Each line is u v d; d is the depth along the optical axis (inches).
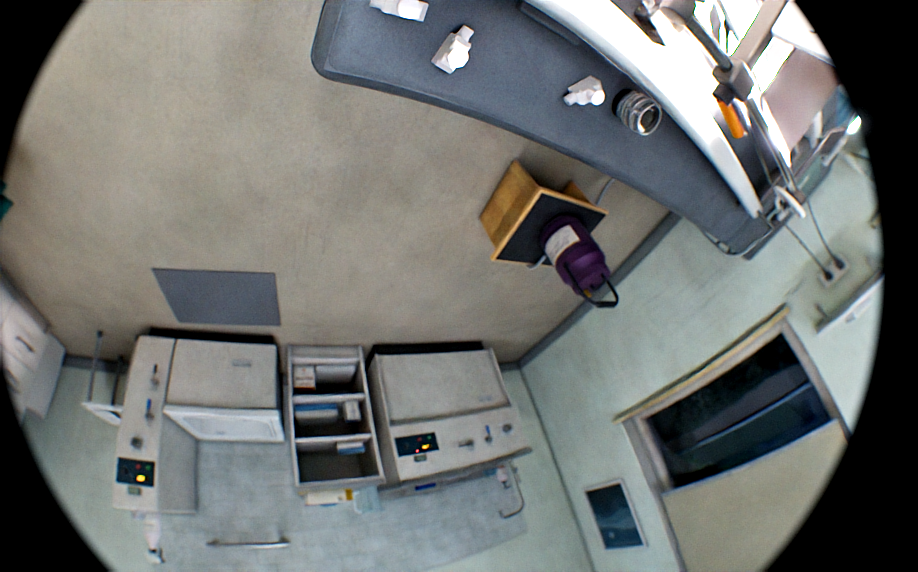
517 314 82.40
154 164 27.71
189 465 46.88
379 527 59.18
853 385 21.73
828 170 24.76
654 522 52.53
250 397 50.10
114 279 37.37
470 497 72.37
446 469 57.11
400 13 7.20
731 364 50.64
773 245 40.22
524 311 82.15
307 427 69.96
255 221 39.73
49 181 21.02
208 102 25.45
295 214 41.02
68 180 22.67
